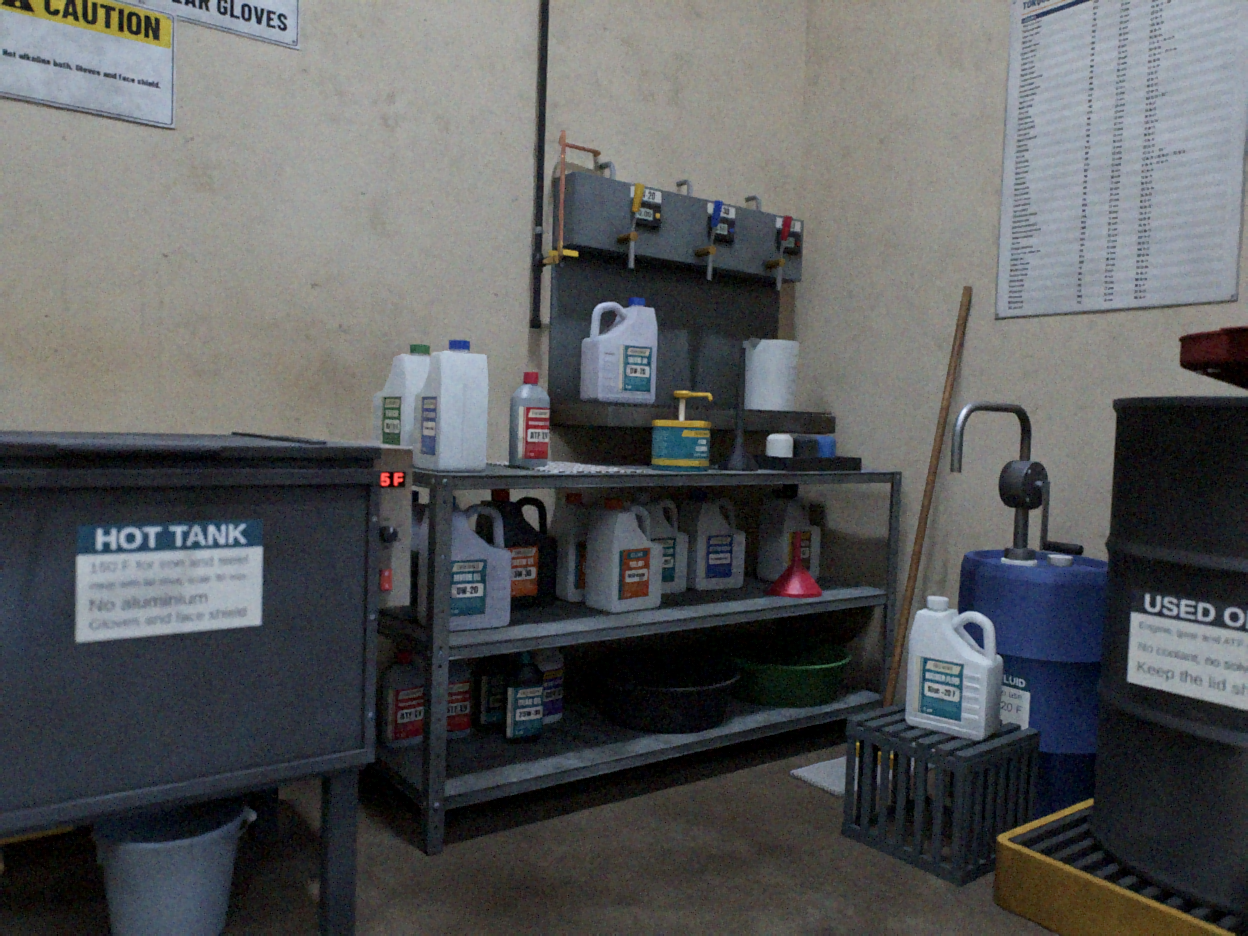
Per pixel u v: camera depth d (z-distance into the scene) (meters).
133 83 2.051
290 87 2.247
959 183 2.750
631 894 1.855
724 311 3.066
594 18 2.730
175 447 1.389
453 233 2.512
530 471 2.168
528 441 2.243
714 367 3.054
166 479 1.431
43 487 1.339
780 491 2.936
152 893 1.561
